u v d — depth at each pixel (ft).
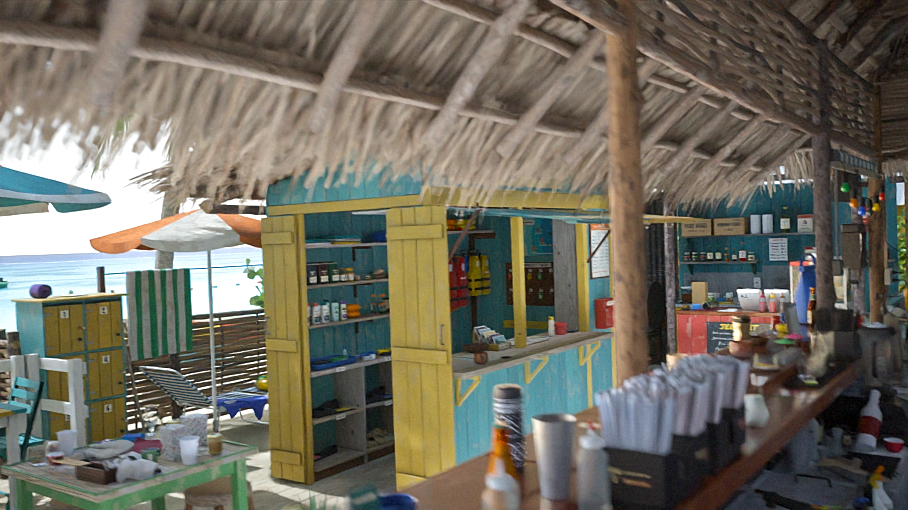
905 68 18.606
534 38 9.393
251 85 7.358
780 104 11.899
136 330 23.319
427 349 16.217
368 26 7.213
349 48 7.354
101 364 20.951
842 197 19.236
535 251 24.724
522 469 6.413
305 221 20.184
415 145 11.326
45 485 11.476
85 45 5.860
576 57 10.042
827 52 13.953
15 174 16.717
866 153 18.015
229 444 13.206
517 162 12.289
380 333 22.444
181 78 6.841
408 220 16.392
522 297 19.132
